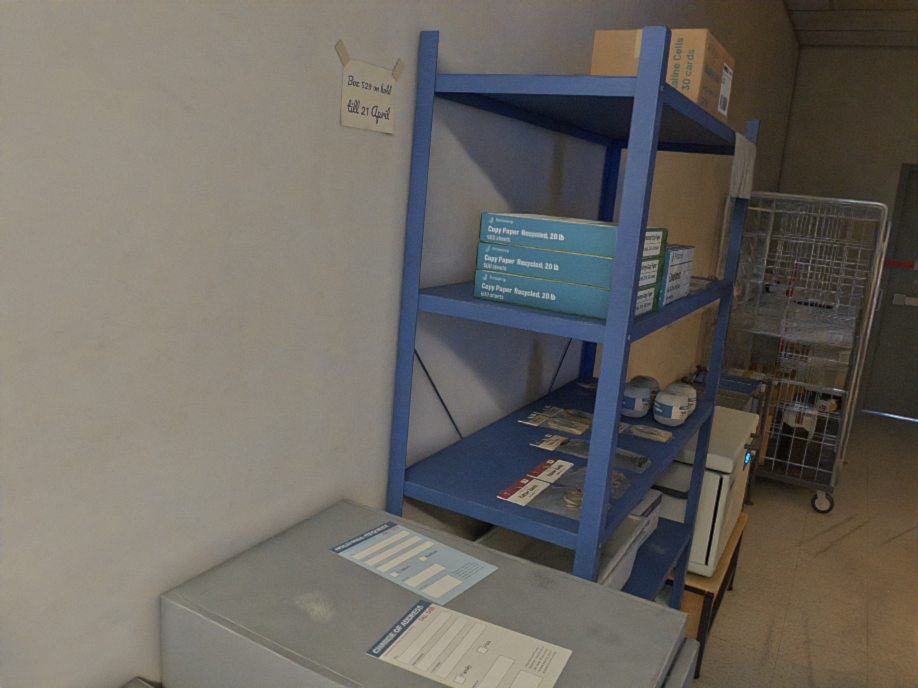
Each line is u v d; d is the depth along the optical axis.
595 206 2.196
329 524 1.189
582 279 1.223
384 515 1.241
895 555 3.541
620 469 1.550
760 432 3.960
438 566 1.086
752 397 3.541
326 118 1.078
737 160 1.734
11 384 0.730
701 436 2.197
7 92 0.675
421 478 1.410
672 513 2.481
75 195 0.755
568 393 2.113
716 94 1.534
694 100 1.411
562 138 1.880
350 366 1.242
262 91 0.958
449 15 1.317
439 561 1.101
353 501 1.282
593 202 2.174
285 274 1.061
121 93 0.780
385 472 1.402
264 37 0.944
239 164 0.947
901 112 5.791
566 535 1.243
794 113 6.175
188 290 0.910
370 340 1.280
